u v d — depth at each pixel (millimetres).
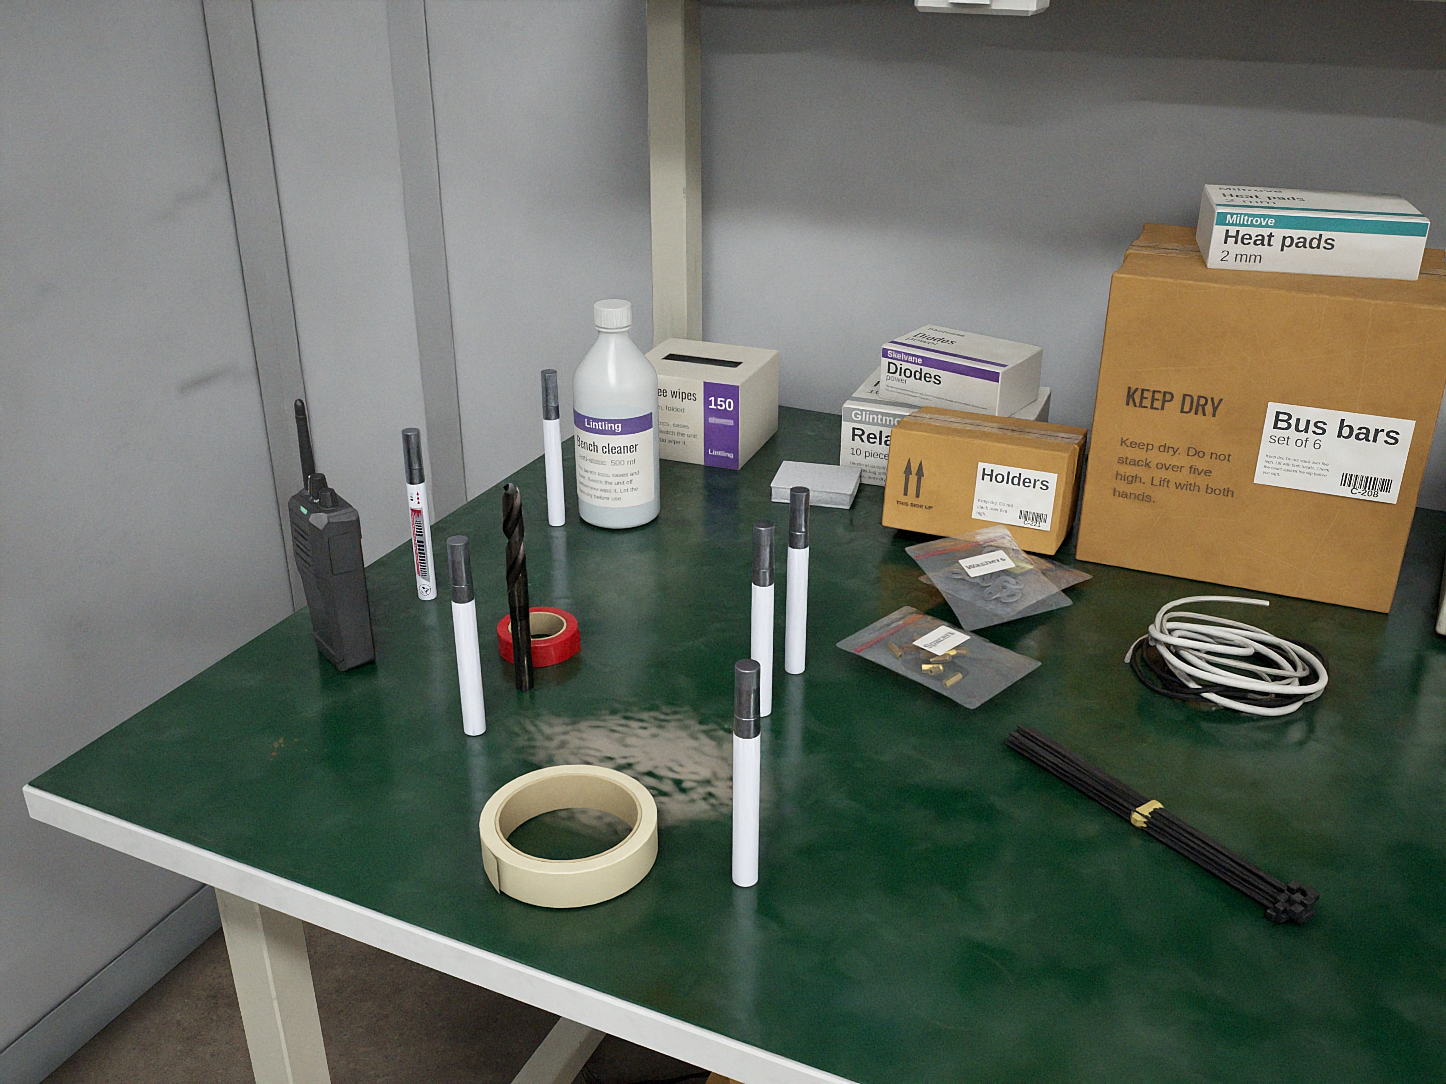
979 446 1070
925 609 1024
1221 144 1178
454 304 1602
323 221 1637
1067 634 989
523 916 712
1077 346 1304
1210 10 1140
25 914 1546
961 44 1238
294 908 743
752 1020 646
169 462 1622
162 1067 1629
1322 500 1001
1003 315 1323
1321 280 981
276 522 1815
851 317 1393
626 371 1097
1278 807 800
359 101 1545
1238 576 1051
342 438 1766
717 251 1428
